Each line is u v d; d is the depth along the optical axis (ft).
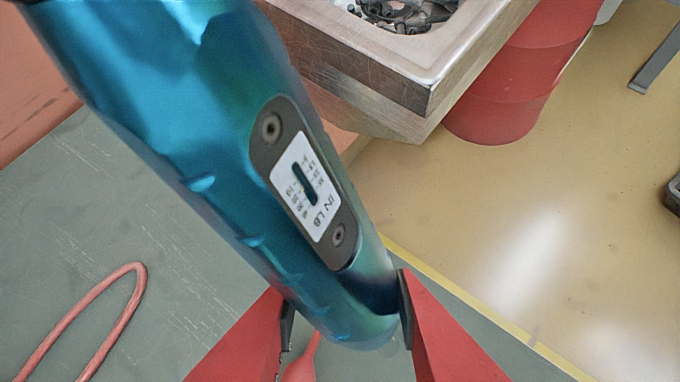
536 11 3.202
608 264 4.067
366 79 1.581
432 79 1.413
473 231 4.256
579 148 4.631
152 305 1.361
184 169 0.243
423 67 1.440
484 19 1.520
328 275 0.370
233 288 1.377
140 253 1.439
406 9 2.131
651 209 4.296
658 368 3.660
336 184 0.347
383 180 4.539
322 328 0.446
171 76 0.210
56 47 0.202
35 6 0.189
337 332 0.438
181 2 0.201
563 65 3.829
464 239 4.223
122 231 1.477
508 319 3.877
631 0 5.573
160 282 1.393
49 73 1.599
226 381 0.337
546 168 4.537
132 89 0.210
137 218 1.496
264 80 0.251
